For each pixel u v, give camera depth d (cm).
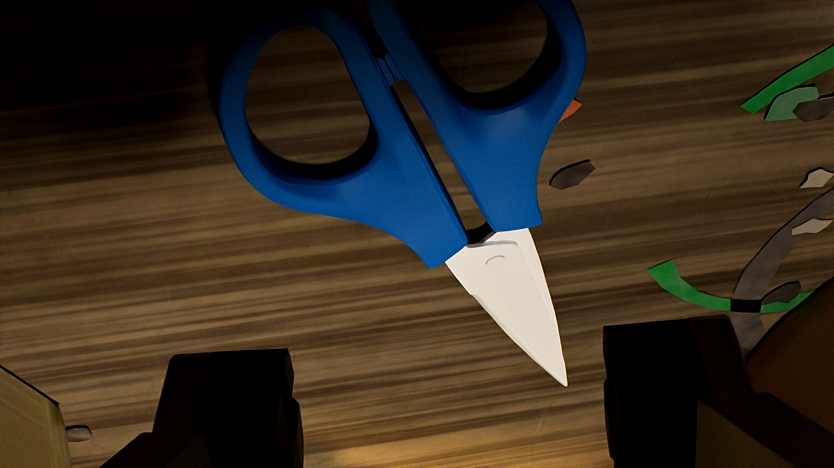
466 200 23.6
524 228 23.4
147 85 19.8
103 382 26.4
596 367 29.6
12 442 24.4
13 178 21.0
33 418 25.5
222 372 16.2
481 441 31.6
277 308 25.3
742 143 23.7
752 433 13.6
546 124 21.1
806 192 25.4
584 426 31.9
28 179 21.1
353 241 24.0
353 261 24.5
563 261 25.8
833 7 21.1
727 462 14.2
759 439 13.5
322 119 21.2
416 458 31.7
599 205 24.5
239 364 16.3
